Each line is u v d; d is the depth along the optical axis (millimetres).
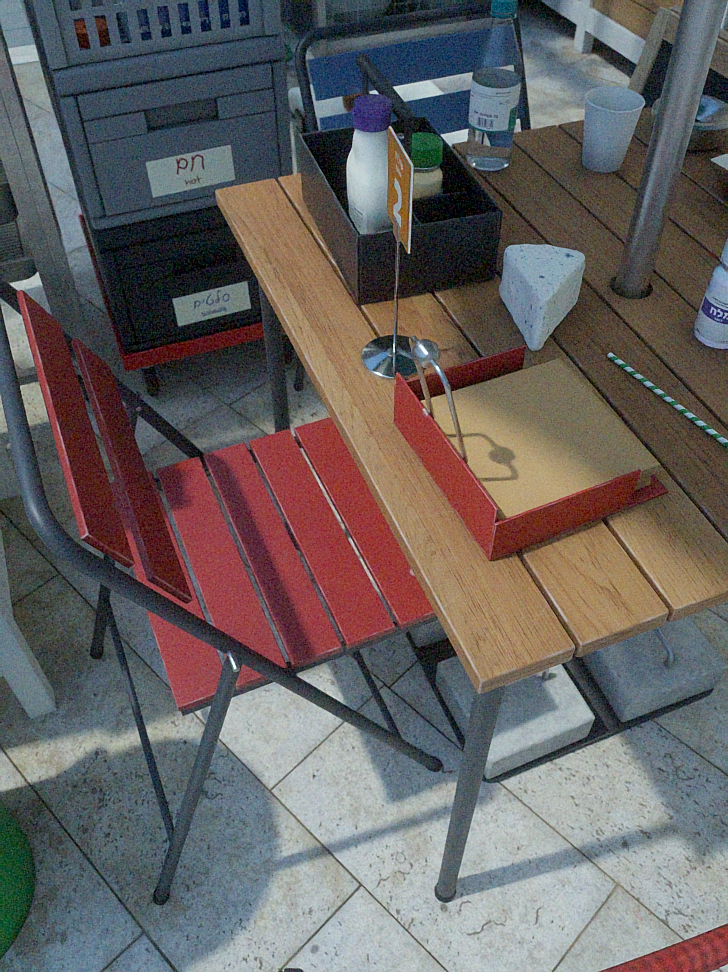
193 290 1763
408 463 807
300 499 1162
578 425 797
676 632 1446
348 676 1485
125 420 980
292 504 1156
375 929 1212
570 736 1356
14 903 1168
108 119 1460
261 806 1332
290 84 3116
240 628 1025
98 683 1477
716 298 882
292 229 1082
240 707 1446
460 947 1195
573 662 1488
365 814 1323
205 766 981
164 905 1234
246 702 1452
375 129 874
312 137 1072
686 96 814
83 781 1359
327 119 1396
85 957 1186
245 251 1067
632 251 949
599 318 957
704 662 1407
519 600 703
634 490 777
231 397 1969
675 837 1296
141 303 1739
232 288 1794
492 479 751
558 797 1340
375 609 1043
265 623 1030
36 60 3284
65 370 902
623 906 1230
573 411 809
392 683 1480
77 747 1398
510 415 806
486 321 953
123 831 1306
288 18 3481
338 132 1078
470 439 784
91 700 1455
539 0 3706
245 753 1391
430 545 742
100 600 1398
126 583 741
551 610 697
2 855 1118
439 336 936
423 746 1398
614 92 1160
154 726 1423
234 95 1515
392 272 954
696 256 1041
